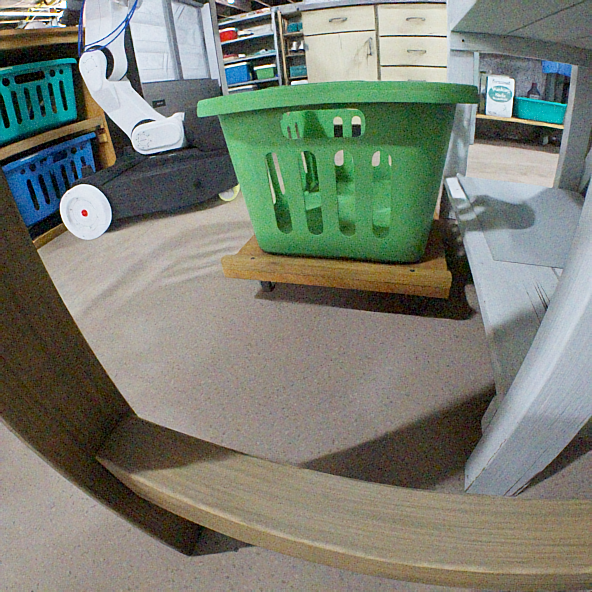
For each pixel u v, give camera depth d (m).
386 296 0.598
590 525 0.099
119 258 0.863
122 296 0.690
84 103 1.209
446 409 0.388
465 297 0.571
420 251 0.498
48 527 0.277
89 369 0.161
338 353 0.493
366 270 0.478
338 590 0.234
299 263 0.511
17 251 0.115
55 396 0.139
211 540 0.282
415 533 0.119
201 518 0.159
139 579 0.242
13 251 0.113
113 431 0.176
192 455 0.162
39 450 0.127
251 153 0.446
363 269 0.480
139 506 0.199
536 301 0.345
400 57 1.597
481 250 0.454
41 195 1.082
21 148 0.903
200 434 0.394
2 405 0.109
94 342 0.564
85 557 0.254
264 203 0.502
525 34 0.476
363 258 0.524
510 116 1.646
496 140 1.975
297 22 4.173
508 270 0.405
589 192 0.133
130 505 0.190
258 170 0.463
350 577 0.244
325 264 0.501
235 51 4.691
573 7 0.253
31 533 0.266
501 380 0.265
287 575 0.250
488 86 1.580
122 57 0.912
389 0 1.387
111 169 1.132
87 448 0.158
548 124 1.539
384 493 0.137
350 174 0.891
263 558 0.266
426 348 0.480
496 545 0.106
